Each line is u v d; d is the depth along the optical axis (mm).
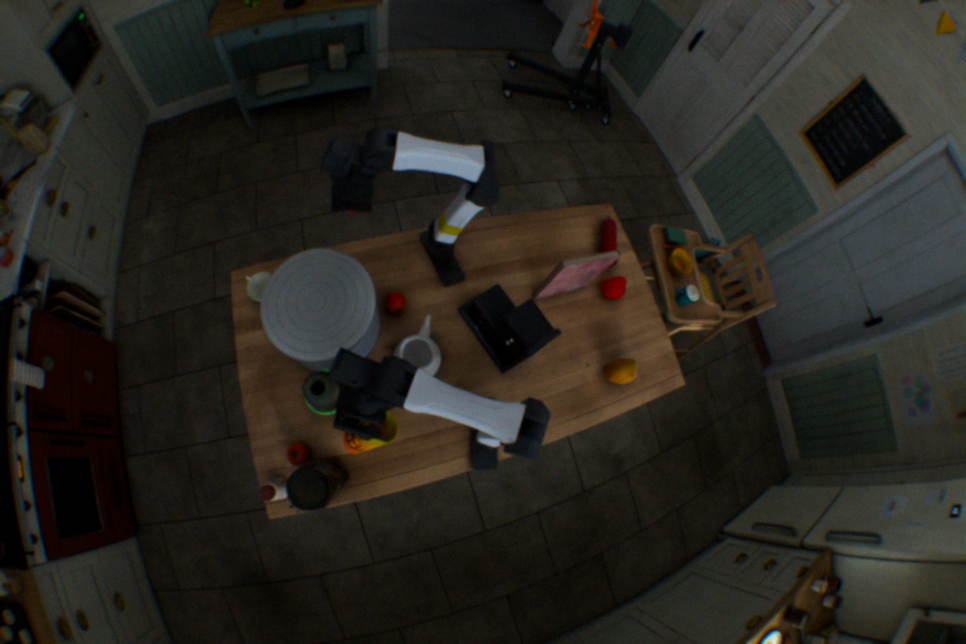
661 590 1550
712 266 1716
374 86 2253
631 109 3017
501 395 1005
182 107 2123
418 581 1547
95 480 1056
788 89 1507
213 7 1511
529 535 1712
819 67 1222
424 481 897
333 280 837
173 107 2074
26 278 965
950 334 834
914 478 941
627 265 1226
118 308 1650
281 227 2009
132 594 994
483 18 3162
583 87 2778
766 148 1854
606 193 2536
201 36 1667
